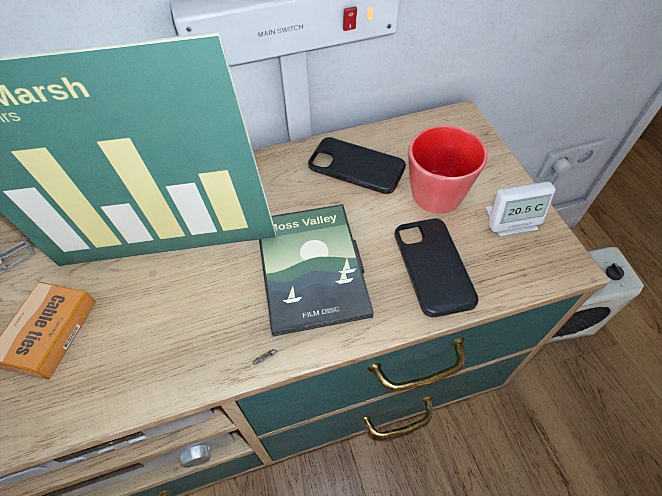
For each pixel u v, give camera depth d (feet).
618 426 3.691
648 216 4.849
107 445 2.071
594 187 4.268
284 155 2.600
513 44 2.694
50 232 1.998
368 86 2.613
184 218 2.023
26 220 1.920
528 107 3.168
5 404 1.846
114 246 2.128
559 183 4.094
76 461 2.088
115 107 1.525
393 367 2.242
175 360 1.931
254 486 3.489
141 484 2.593
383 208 2.370
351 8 2.023
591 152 3.823
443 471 3.524
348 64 2.459
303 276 2.094
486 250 2.213
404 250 2.174
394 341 1.960
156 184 1.834
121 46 1.361
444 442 3.638
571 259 2.176
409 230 2.288
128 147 1.666
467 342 2.277
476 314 2.024
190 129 1.631
